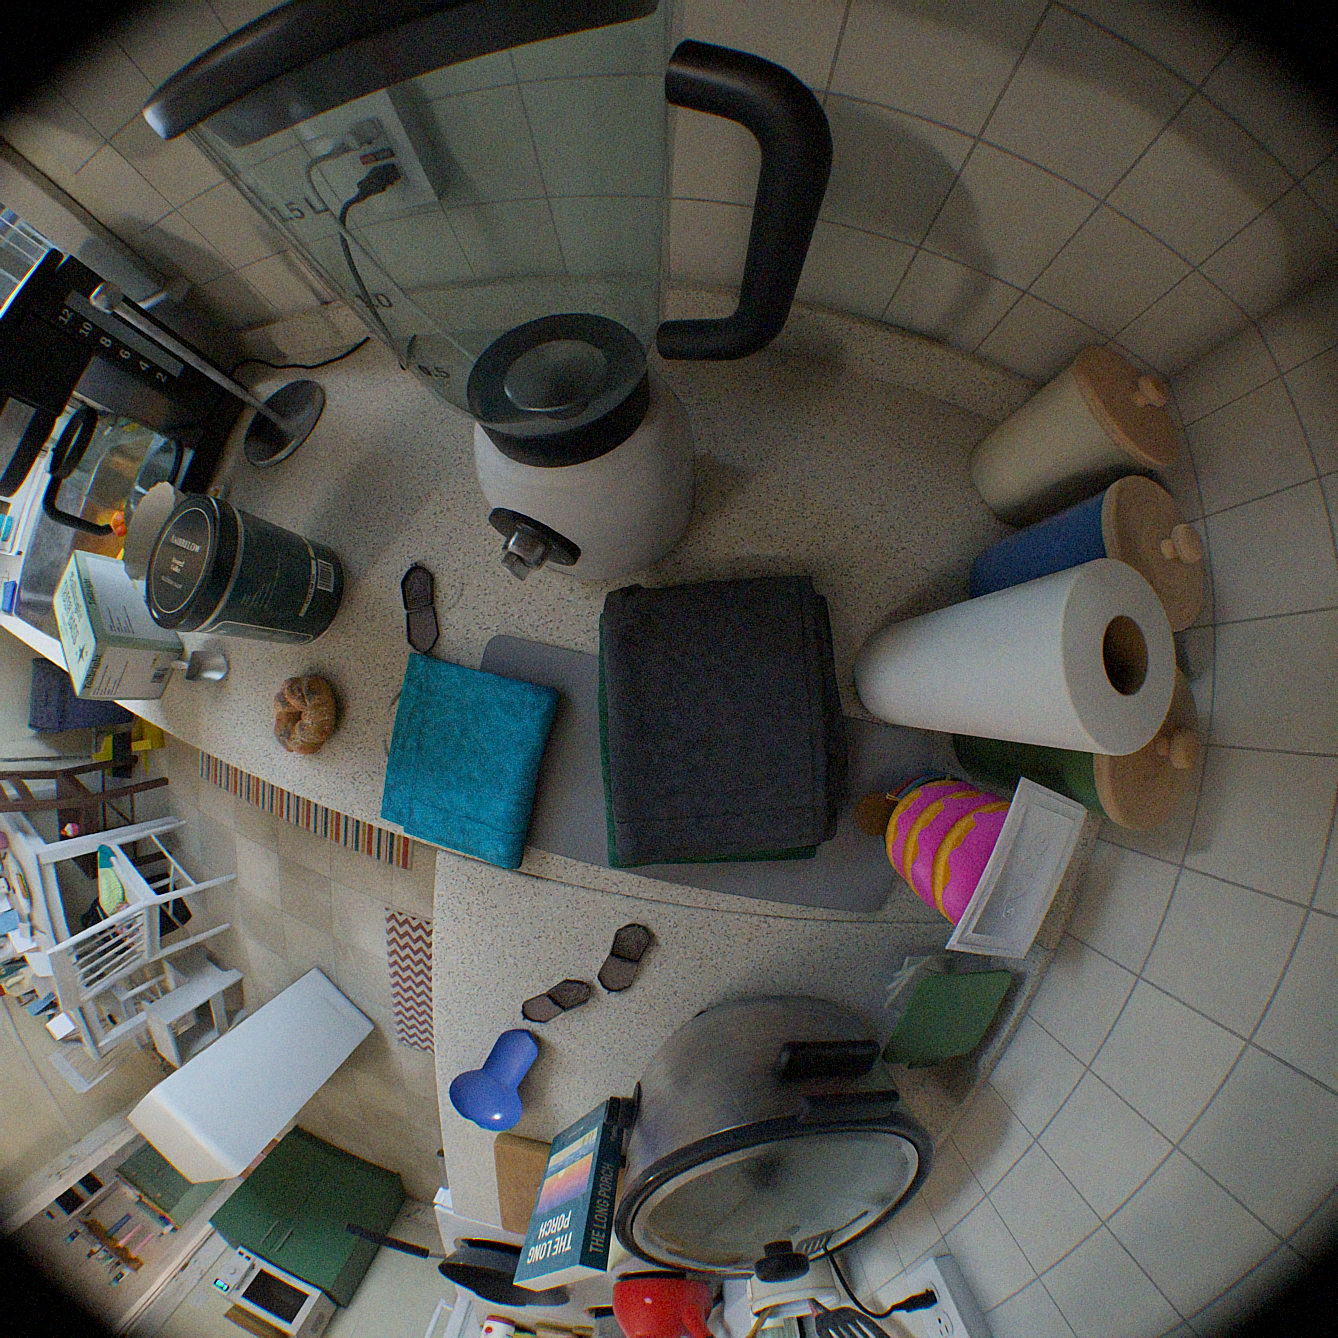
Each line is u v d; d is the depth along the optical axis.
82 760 1.049
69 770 0.860
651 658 0.325
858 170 0.160
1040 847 0.207
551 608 0.363
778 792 0.320
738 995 0.345
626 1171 0.206
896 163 0.145
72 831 0.749
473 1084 0.332
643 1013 0.344
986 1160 0.201
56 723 0.871
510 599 0.364
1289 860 0.105
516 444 0.193
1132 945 0.203
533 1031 0.342
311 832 1.246
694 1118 0.202
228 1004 1.187
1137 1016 0.166
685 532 0.367
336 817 1.244
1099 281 0.165
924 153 0.130
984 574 0.336
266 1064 0.698
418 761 0.341
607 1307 0.287
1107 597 0.137
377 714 0.358
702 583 0.334
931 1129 0.279
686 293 0.312
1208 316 0.129
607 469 0.219
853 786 0.351
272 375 0.381
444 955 0.346
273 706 0.331
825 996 0.345
